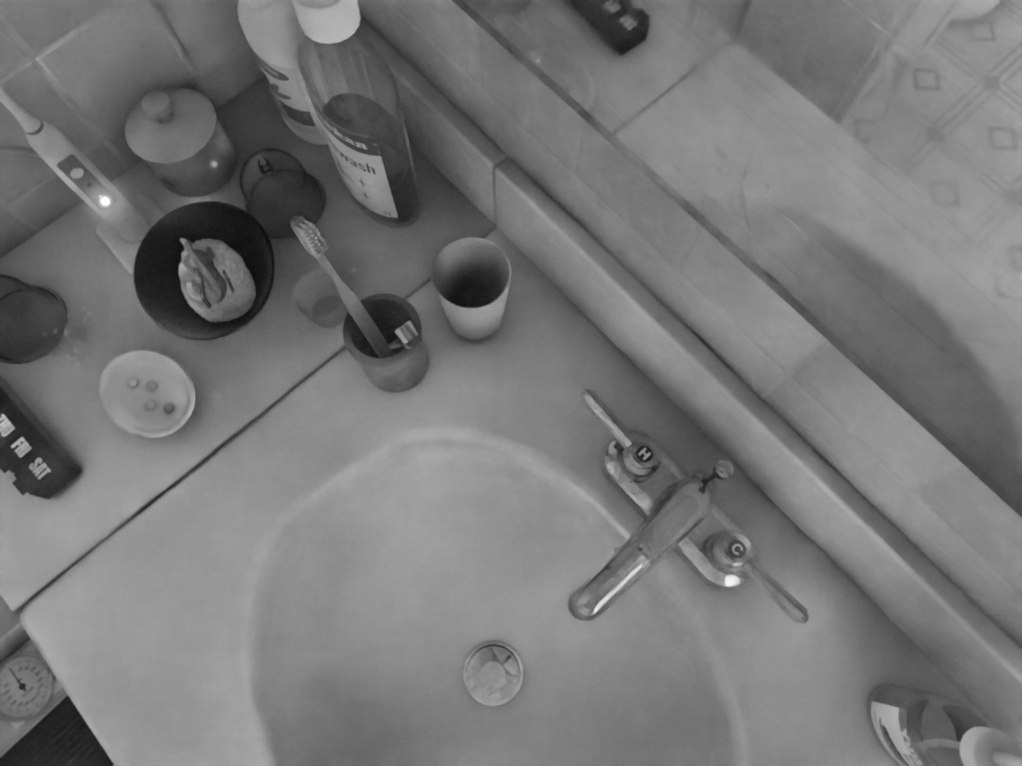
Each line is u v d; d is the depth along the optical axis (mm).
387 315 614
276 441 634
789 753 560
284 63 615
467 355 659
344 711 672
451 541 736
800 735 564
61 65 595
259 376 653
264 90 747
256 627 598
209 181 688
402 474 681
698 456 631
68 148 556
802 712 569
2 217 661
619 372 655
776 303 447
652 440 617
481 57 531
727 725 583
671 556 606
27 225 687
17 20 545
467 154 628
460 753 683
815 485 531
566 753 683
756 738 564
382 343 606
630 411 644
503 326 668
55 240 694
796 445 533
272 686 603
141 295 624
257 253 668
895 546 511
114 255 689
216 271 629
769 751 561
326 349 661
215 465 628
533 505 703
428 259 688
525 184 599
